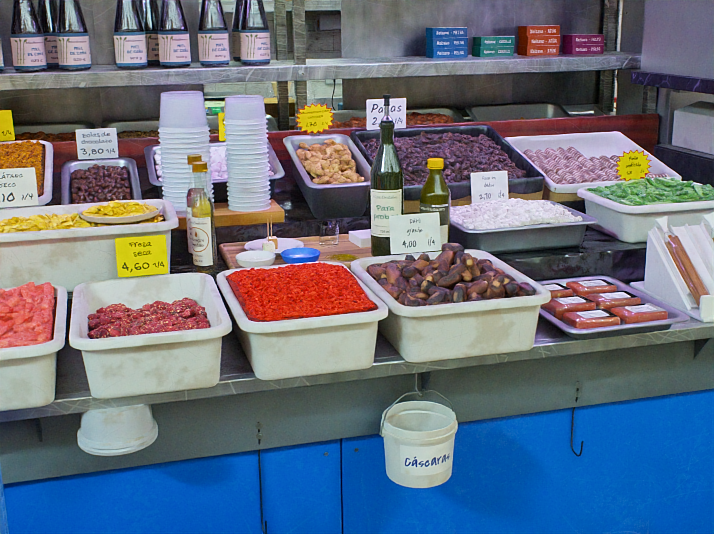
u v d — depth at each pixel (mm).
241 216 2113
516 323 1670
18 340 1454
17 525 1653
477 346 1666
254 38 2471
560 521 1973
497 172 2242
